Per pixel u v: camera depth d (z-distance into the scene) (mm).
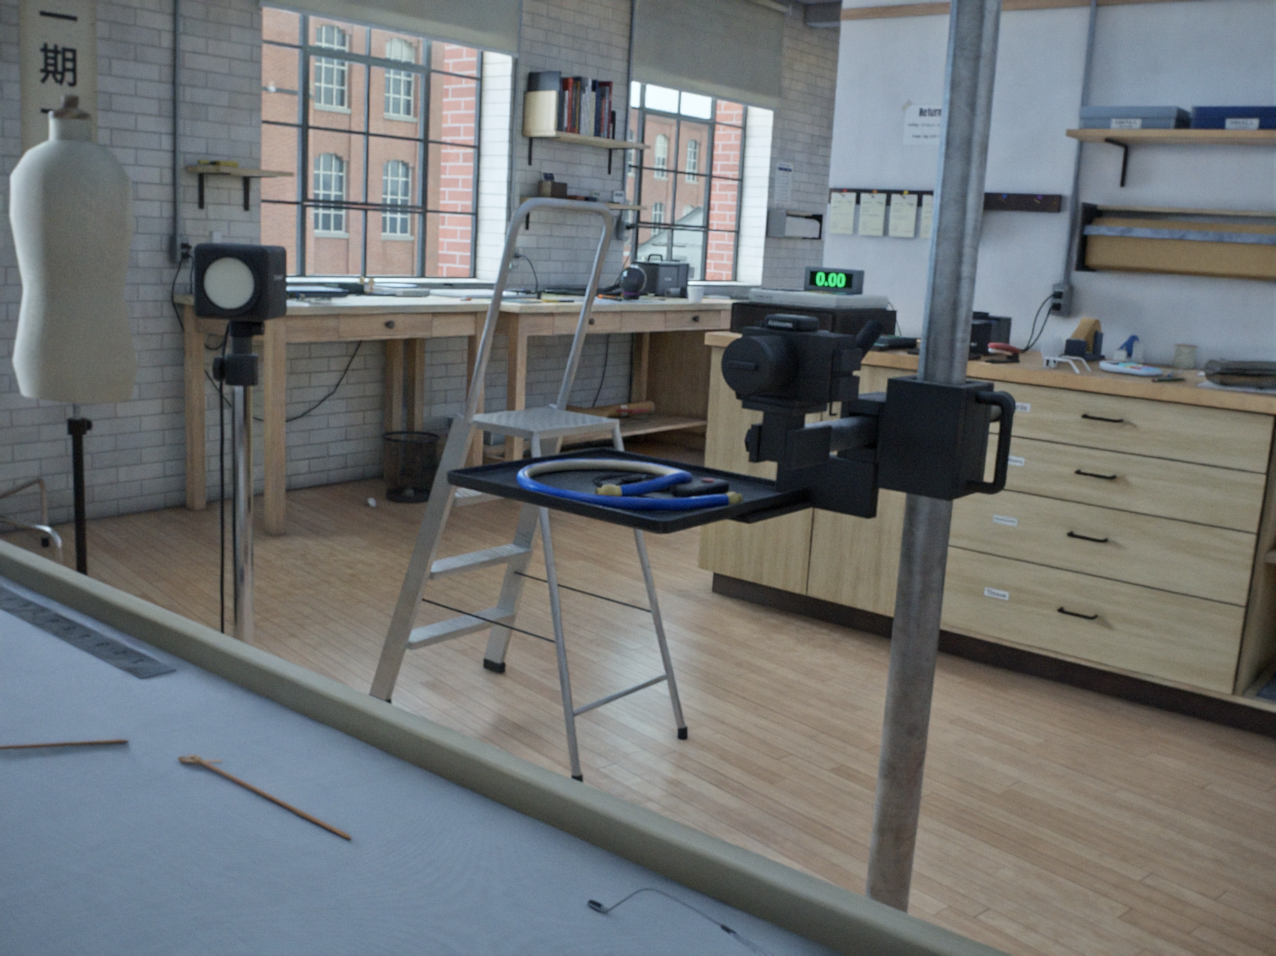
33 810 660
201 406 5130
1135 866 2547
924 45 4359
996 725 3294
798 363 1357
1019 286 4251
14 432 4633
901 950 551
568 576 4513
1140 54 3909
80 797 678
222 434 2140
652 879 630
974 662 3800
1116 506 3419
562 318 5801
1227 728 3349
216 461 5355
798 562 4092
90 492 4916
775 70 8185
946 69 1471
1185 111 3720
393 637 3123
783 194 8529
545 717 3187
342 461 5901
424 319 5292
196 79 4983
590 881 624
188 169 5003
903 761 1610
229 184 5184
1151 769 3050
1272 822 2779
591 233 7038
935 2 4314
